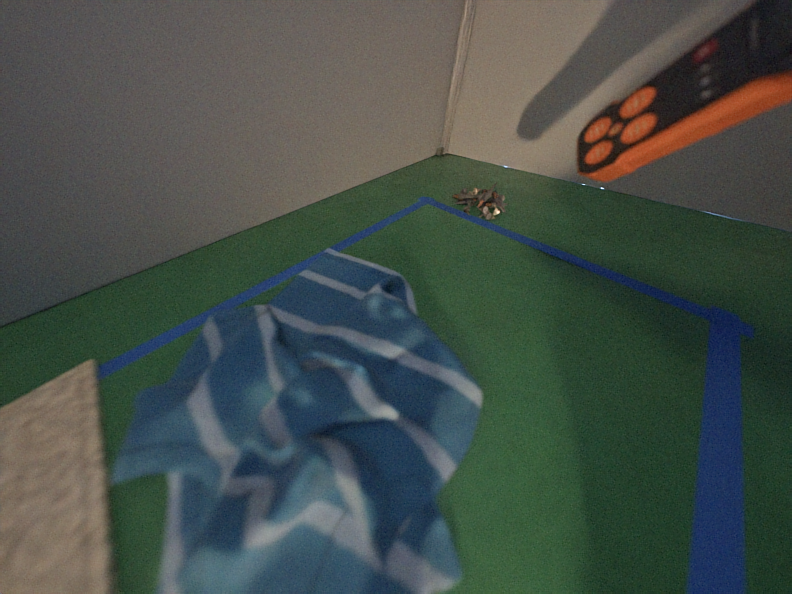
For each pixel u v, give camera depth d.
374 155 0.433
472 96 0.452
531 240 0.289
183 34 0.201
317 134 0.335
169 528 0.121
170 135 0.232
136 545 0.118
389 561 0.107
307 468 0.106
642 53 0.280
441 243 0.295
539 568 0.106
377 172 0.466
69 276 0.244
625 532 0.112
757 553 0.106
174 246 0.295
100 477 0.136
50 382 0.182
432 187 0.425
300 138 0.322
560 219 0.322
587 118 0.349
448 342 0.192
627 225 0.302
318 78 0.292
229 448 0.139
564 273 0.244
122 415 0.164
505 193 0.390
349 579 0.105
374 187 0.440
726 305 0.204
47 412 0.165
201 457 0.133
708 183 0.299
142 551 0.116
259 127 0.281
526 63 0.365
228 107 0.250
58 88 0.176
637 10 0.266
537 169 0.441
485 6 0.362
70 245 0.231
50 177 0.198
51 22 0.160
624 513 0.117
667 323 0.194
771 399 0.150
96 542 0.117
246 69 0.242
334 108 0.329
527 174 0.445
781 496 0.118
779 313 0.195
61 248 0.228
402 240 0.305
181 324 0.222
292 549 0.113
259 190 0.326
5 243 0.203
